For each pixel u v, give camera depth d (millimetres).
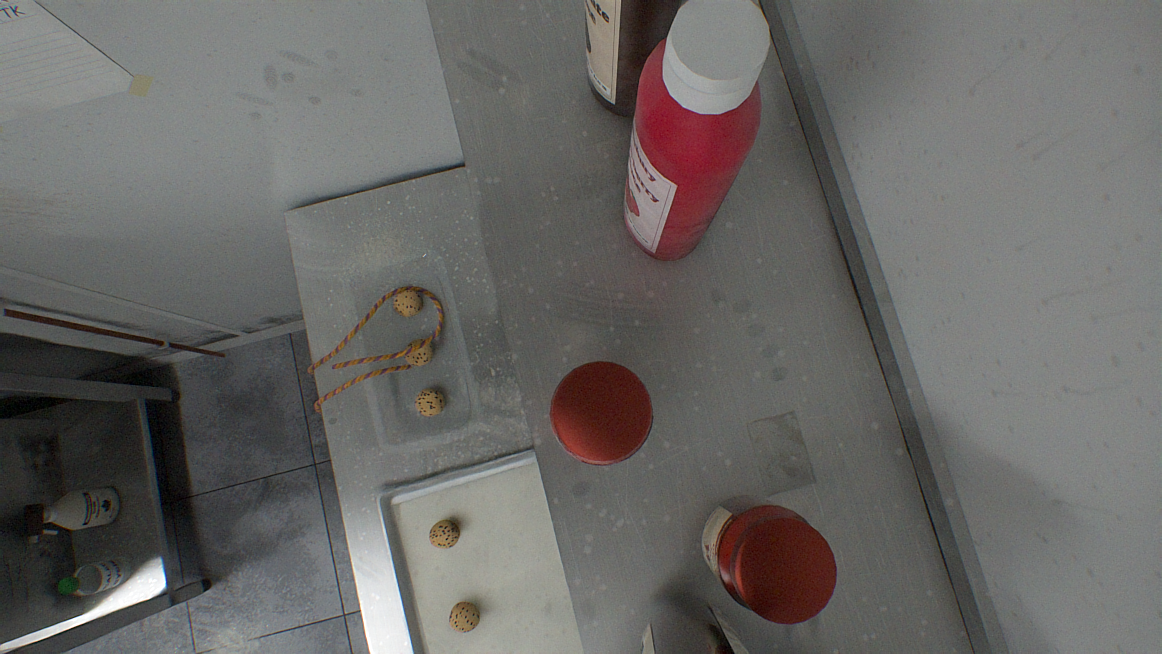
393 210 1174
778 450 517
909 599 499
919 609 498
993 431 420
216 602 1929
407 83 922
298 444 1999
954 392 454
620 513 510
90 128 834
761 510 433
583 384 415
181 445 2000
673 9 429
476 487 1096
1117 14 263
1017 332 373
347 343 1138
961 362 436
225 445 2000
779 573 397
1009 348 384
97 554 1759
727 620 449
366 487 1100
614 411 413
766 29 295
